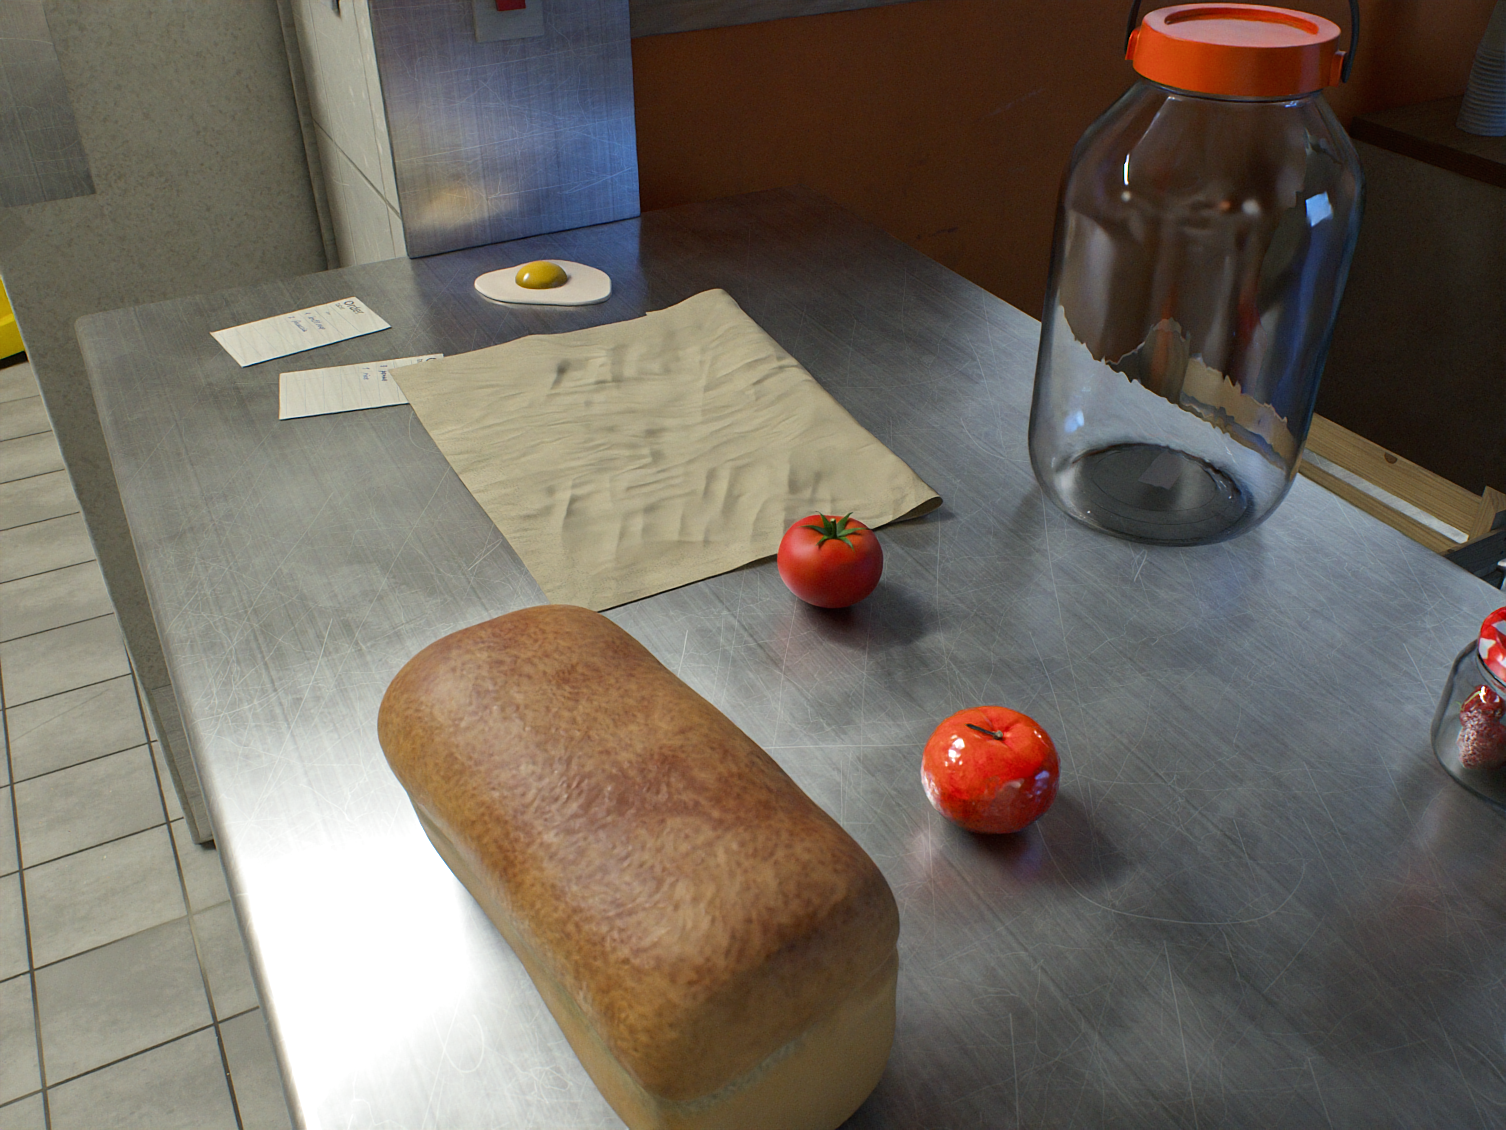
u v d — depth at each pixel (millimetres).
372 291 1138
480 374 1004
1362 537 815
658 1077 415
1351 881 589
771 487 856
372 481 879
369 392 981
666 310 1089
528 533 824
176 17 1407
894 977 461
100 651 2341
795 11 1362
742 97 1396
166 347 1050
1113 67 1602
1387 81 1833
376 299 1124
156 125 1449
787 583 744
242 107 1480
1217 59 667
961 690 699
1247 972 550
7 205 1419
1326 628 740
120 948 1805
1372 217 1851
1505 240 1689
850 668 715
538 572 789
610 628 554
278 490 871
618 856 446
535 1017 534
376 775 650
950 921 573
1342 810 625
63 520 2695
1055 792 602
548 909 447
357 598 771
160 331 1075
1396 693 694
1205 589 771
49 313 1493
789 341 1050
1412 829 615
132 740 2150
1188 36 677
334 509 851
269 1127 1585
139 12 1389
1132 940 564
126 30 1391
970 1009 536
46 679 2279
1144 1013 534
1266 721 677
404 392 978
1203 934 566
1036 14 1514
